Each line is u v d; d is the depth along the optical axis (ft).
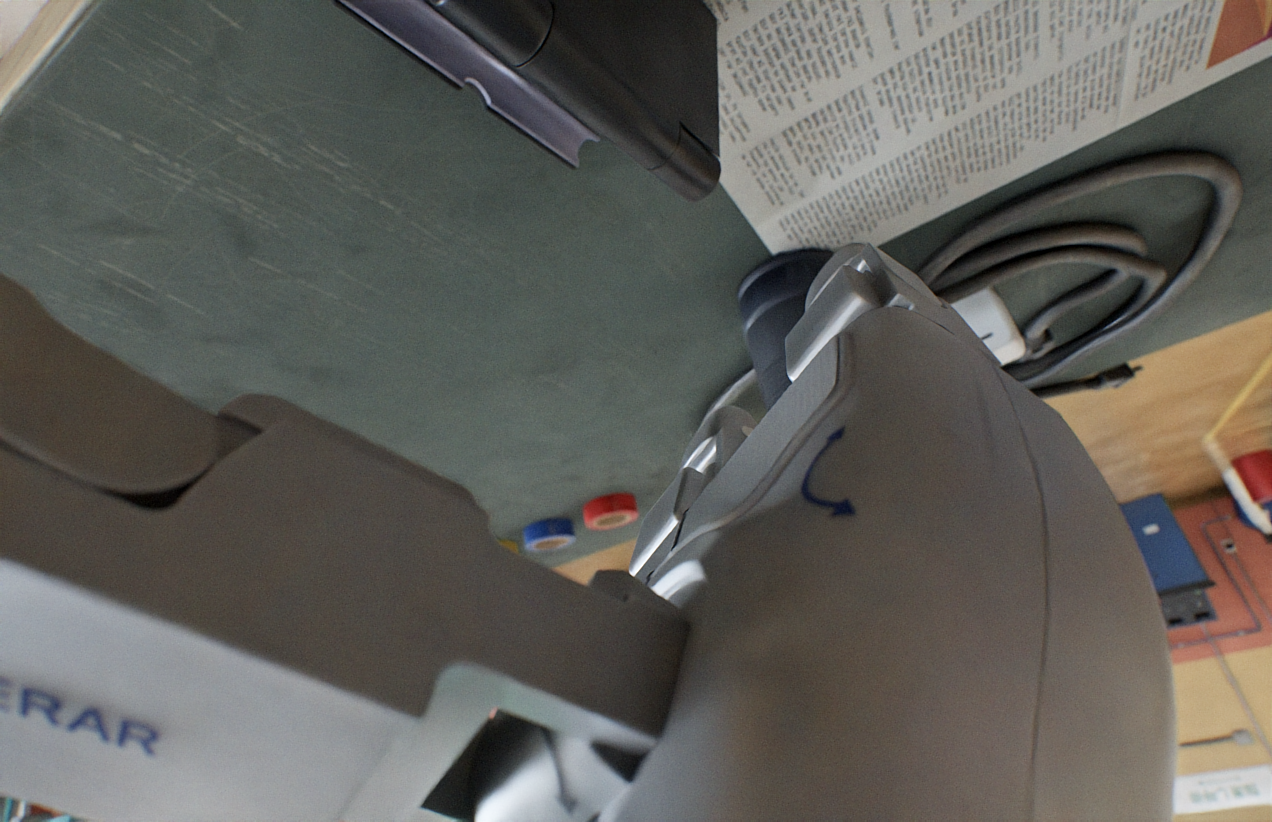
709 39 0.737
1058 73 0.947
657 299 1.256
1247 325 9.492
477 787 0.209
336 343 1.180
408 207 0.933
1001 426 0.223
